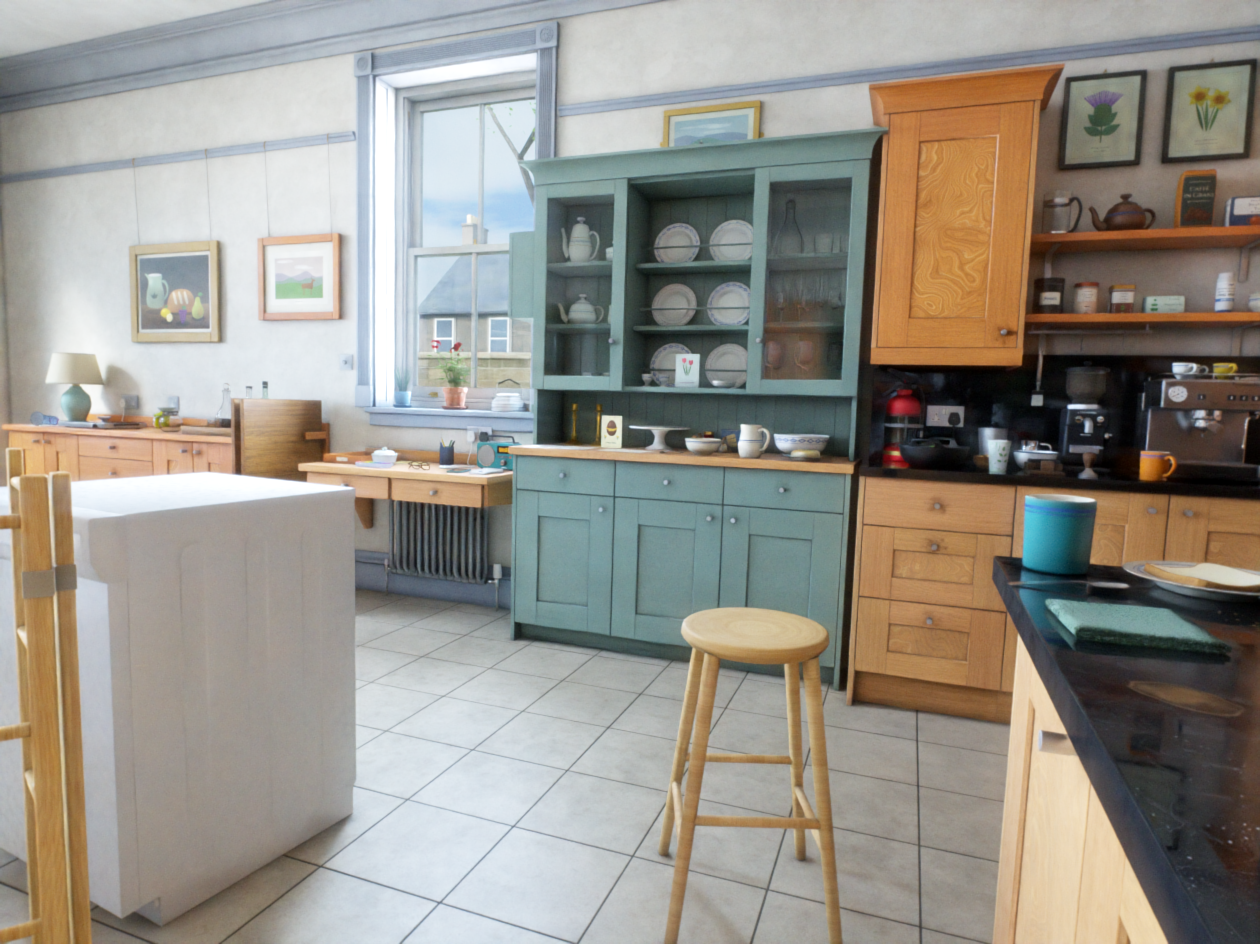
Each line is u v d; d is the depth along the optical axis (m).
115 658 1.447
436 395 4.373
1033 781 0.919
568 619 3.401
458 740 2.470
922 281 2.917
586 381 3.454
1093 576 0.970
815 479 2.972
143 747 1.506
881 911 1.684
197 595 1.591
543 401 3.633
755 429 3.072
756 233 3.136
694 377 3.342
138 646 1.485
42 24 4.329
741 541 3.095
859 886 1.771
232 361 4.612
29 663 0.984
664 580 3.233
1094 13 2.931
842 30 3.257
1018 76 2.713
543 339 3.514
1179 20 2.838
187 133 4.601
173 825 1.573
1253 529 2.371
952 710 2.790
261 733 1.753
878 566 2.779
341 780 1.975
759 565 3.084
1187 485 2.404
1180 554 2.445
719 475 3.106
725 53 3.438
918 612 2.743
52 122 5.011
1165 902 0.350
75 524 1.404
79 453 4.458
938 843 1.957
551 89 3.729
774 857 1.877
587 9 3.636
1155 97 2.884
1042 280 2.907
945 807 2.137
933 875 1.821
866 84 3.240
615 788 2.193
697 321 3.567
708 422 3.586
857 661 2.832
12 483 1.344
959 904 1.715
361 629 3.613
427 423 4.133
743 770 2.324
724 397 3.550
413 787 2.163
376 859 1.820
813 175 3.040
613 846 1.904
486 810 2.054
